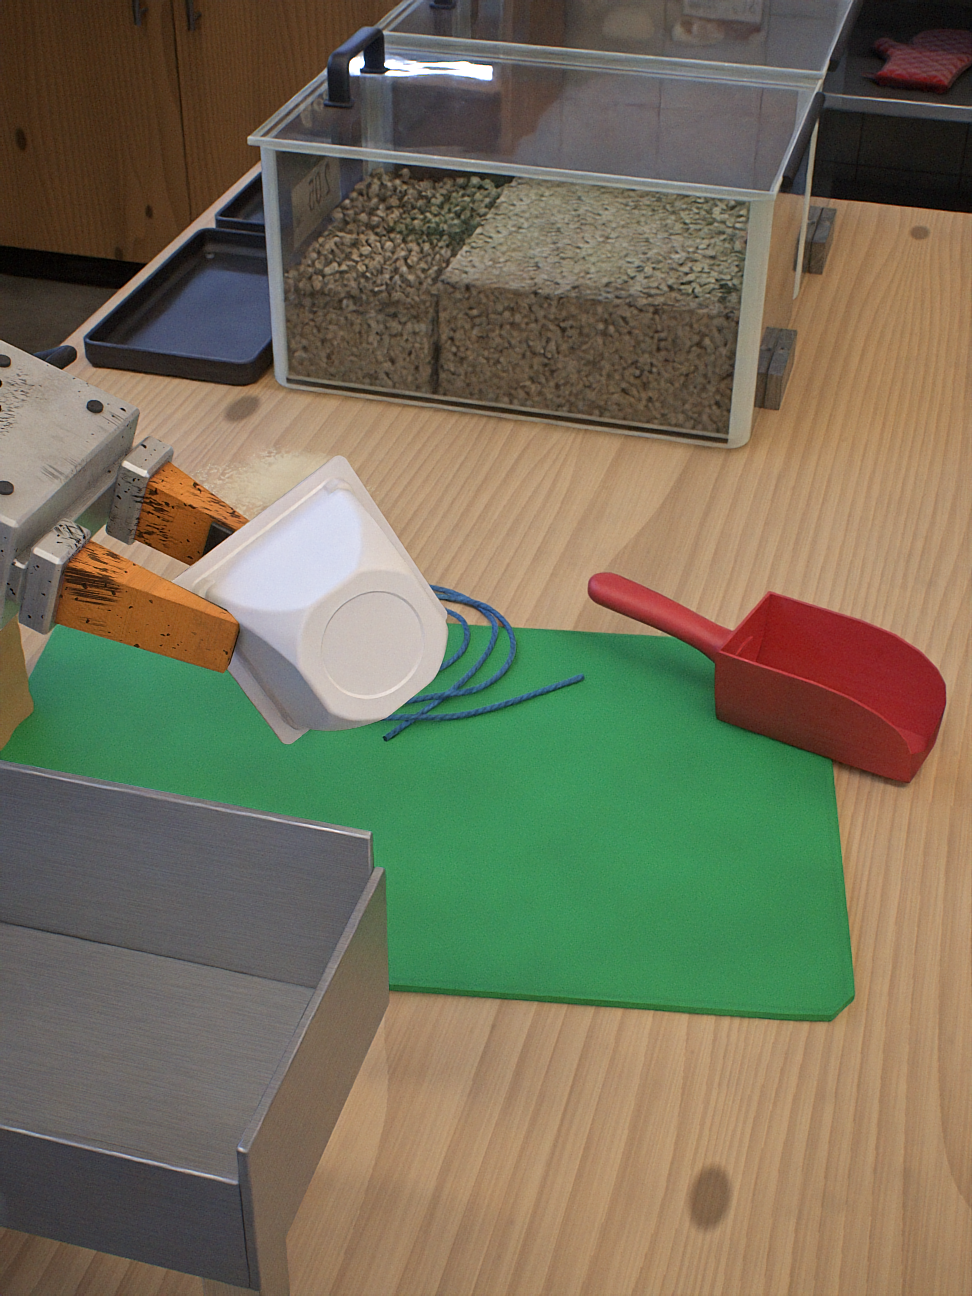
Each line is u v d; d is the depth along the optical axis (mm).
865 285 1542
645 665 1076
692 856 937
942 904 916
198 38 3155
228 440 1309
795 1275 736
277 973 646
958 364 1420
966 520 1225
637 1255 743
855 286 1540
